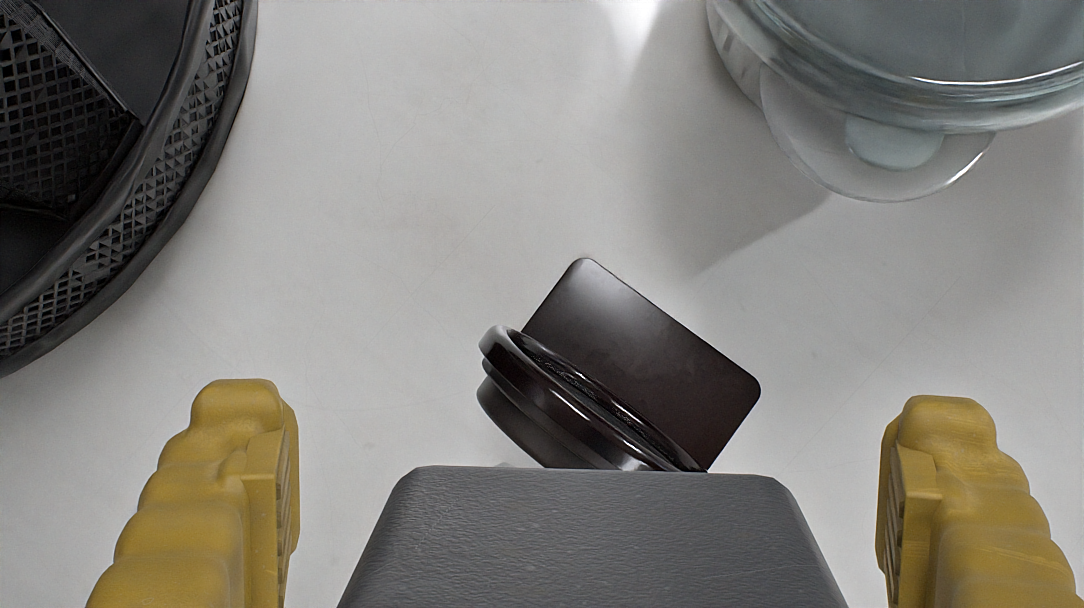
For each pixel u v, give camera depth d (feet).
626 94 1.043
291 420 0.739
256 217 1.037
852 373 1.001
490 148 1.039
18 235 1.003
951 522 0.607
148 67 1.021
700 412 0.996
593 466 0.768
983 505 0.619
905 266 1.013
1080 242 1.011
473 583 0.244
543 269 1.022
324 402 1.011
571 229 1.026
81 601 0.992
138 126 0.993
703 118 1.037
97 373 1.020
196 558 0.540
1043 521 0.609
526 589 0.241
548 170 1.035
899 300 1.008
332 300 1.024
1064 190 1.018
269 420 0.711
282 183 1.040
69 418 1.015
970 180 1.022
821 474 0.989
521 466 0.998
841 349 1.004
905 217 1.019
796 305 1.010
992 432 0.686
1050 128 1.026
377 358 1.015
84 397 1.018
